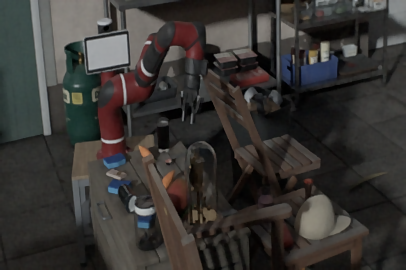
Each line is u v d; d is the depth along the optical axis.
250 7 5.882
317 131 5.365
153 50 3.220
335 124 5.455
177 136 5.430
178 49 5.829
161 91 5.336
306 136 5.301
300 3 5.678
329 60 5.818
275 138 4.046
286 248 3.142
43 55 5.423
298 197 3.515
